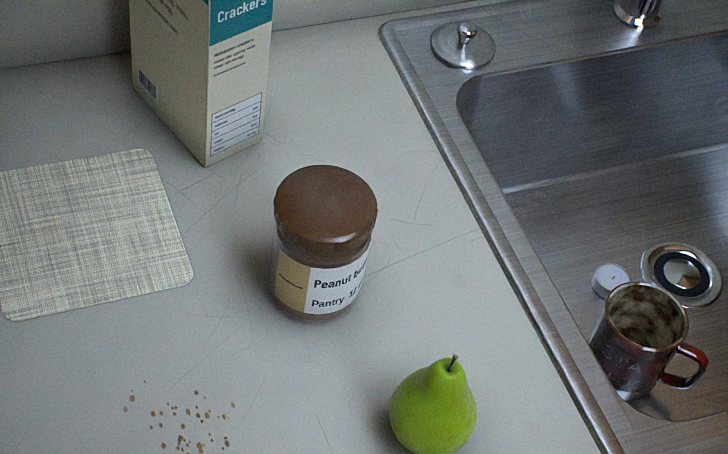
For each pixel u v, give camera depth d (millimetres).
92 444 882
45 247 986
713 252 1324
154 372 926
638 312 1190
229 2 930
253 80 1021
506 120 1253
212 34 943
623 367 1137
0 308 945
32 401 898
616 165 1386
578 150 1340
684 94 1335
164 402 911
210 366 936
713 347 1242
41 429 884
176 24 978
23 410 892
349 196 914
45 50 1106
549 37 1237
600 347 1147
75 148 1059
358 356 960
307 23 1197
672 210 1356
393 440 916
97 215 1014
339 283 931
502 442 928
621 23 1266
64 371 917
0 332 931
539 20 1252
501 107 1235
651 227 1336
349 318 983
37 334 934
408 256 1032
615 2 1276
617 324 1209
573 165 1357
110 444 884
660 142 1387
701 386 1209
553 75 1228
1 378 907
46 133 1065
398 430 879
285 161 1083
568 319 1009
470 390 882
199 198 1042
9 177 1027
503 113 1243
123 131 1079
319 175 923
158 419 901
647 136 1368
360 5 1204
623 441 941
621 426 950
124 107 1098
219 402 917
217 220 1029
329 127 1117
